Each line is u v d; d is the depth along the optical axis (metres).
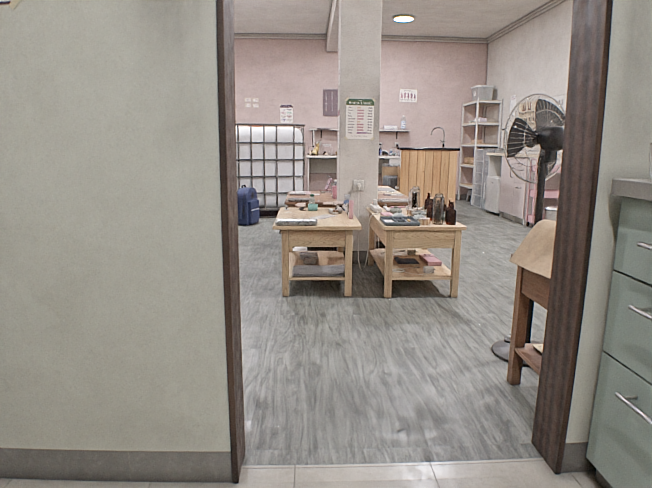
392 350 2.218
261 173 6.153
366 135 3.684
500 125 7.570
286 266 2.967
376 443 1.512
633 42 1.133
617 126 1.171
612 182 1.163
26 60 1.093
